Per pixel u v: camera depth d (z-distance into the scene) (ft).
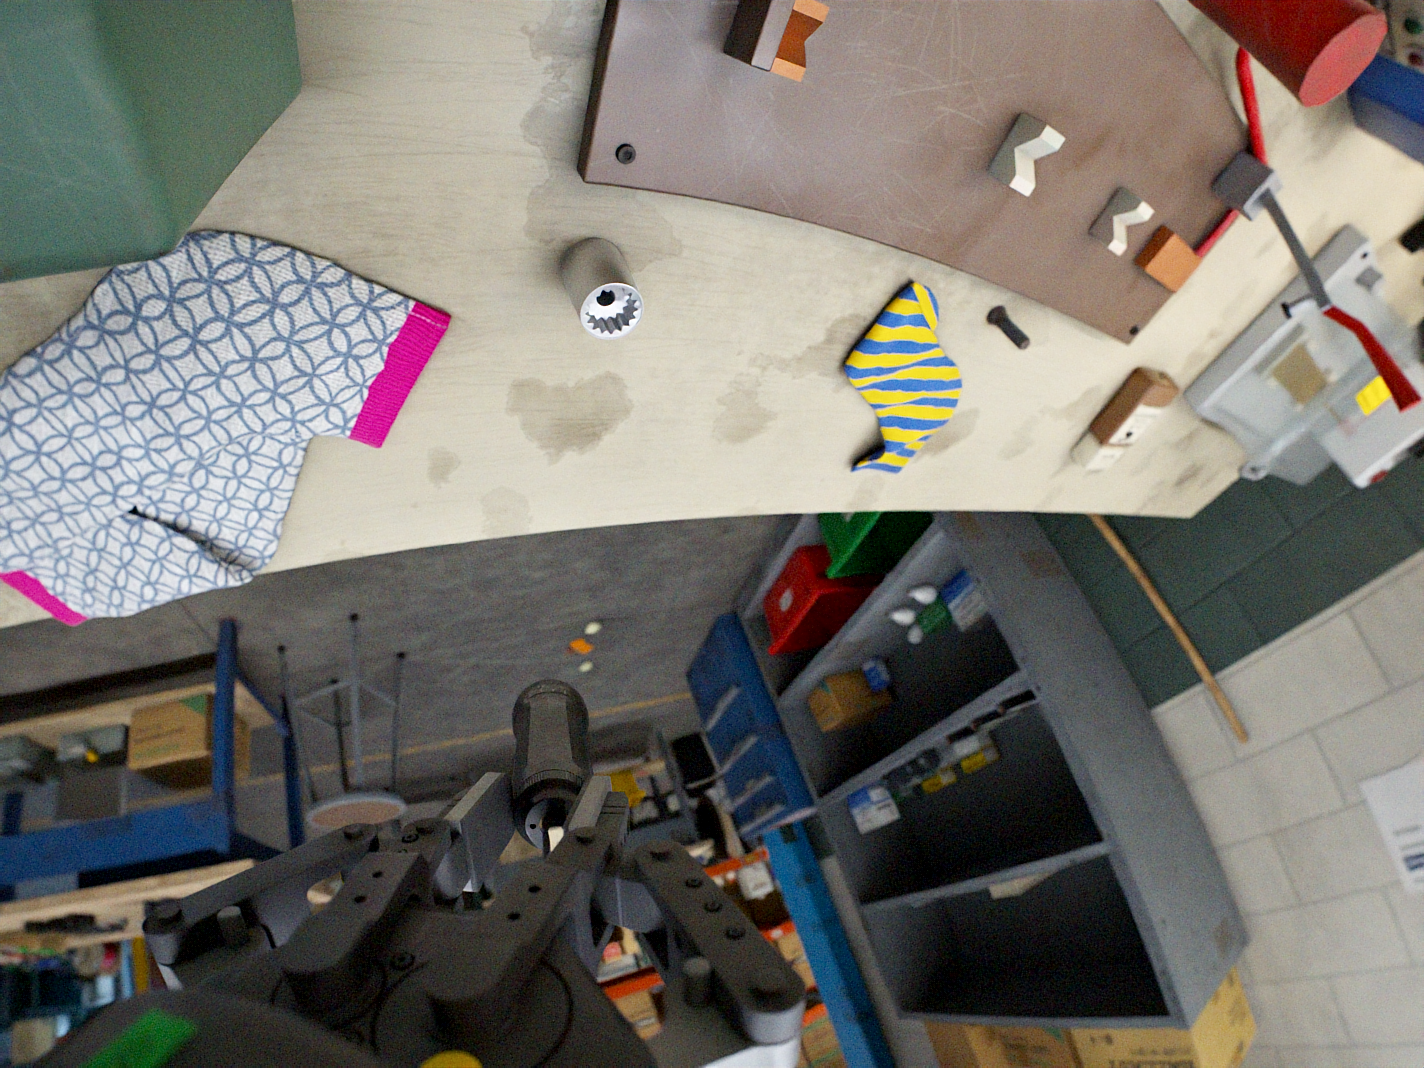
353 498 0.948
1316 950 2.874
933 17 0.452
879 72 0.515
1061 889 5.276
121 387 0.515
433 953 0.276
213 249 0.456
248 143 0.267
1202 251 0.866
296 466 0.799
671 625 8.338
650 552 6.508
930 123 0.593
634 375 0.963
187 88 0.175
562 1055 0.217
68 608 0.754
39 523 0.588
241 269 0.494
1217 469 2.322
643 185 0.600
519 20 0.400
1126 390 1.413
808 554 6.876
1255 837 3.382
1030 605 4.285
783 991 0.260
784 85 0.515
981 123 0.600
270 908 0.305
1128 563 3.924
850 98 0.545
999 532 4.650
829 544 6.247
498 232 0.635
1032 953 5.690
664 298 0.833
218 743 4.052
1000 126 0.606
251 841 4.534
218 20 0.188
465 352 0.789
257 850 4.620
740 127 0.557
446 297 0.692
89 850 3.206
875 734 7.966
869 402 1.201
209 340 0.531
